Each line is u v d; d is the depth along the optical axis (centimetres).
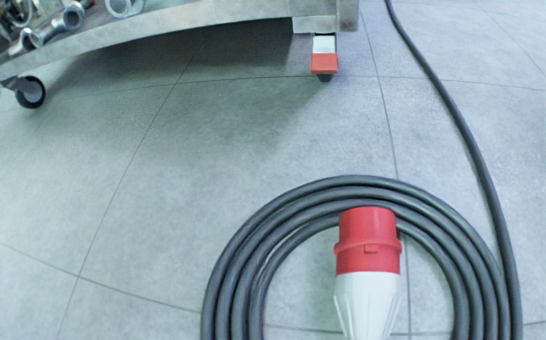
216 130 41.1
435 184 29.7
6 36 148.7
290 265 26.9
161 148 40.6
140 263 29.1
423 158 32.3
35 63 40.1
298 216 28.8
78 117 51.9
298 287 25.3
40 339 23.4
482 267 21.6
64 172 41.4
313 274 25.9
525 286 20.2
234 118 42.1
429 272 23.8
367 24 57.0
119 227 32.6
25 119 58.7
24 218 36.1
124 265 29.1
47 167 43.3
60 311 25.8
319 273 25.9
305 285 25.3
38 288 27.9
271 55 52.8
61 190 38.7
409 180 30.7
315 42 31.9
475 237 23.7
